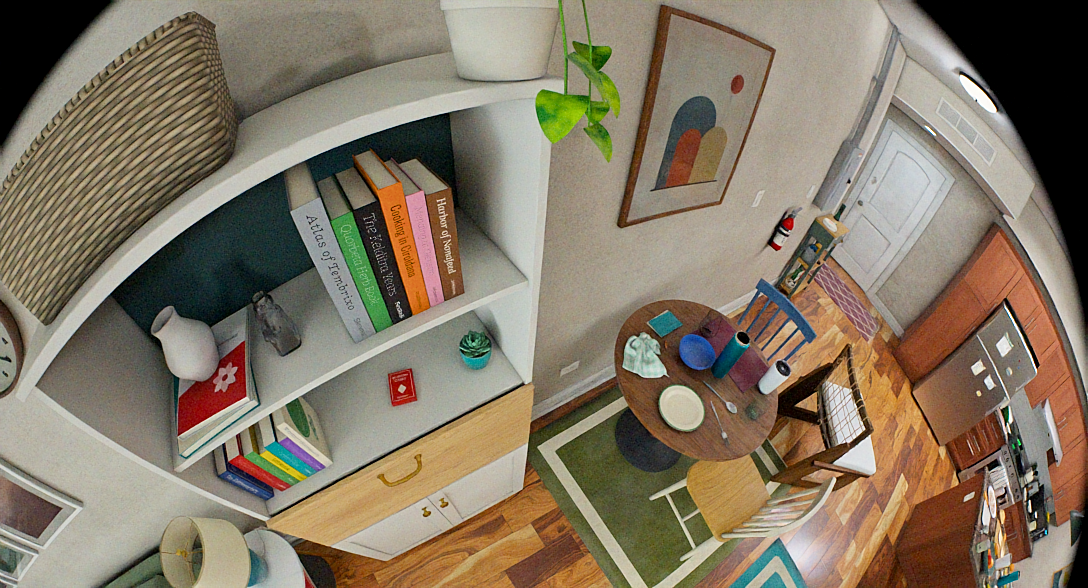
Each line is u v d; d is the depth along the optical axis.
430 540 1.865
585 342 1.762
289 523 0.849
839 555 1.735
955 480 1.866
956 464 1.893
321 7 0.248
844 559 1.718
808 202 1.695
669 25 0.467
